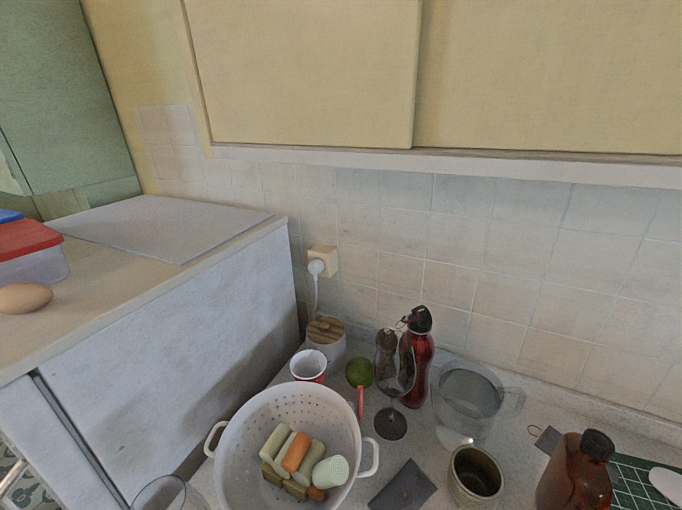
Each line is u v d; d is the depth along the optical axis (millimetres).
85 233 657
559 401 633
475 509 453
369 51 293
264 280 706
